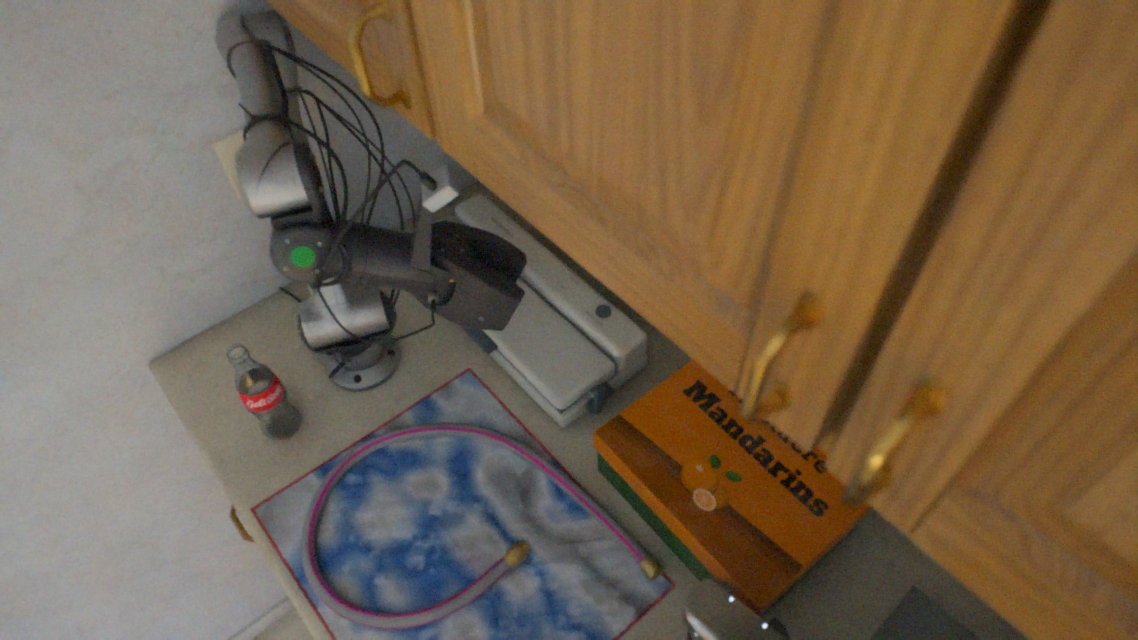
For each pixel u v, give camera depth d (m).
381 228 0.819
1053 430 0.304
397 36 0.573
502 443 0.988
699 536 0.818
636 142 0.410
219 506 1.402
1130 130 0.217
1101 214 0.236
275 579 1.673
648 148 0.405
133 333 1.061
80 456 1.126
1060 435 0.302
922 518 0.391
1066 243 0.250
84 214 0.917
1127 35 0.205
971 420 0.325
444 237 0.836
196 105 0.929
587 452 0.992
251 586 1.627
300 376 1.080
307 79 1.007
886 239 0.308
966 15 0.236
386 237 0.810
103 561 1.287
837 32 0.275
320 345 0.995
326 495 0.948
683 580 0.883
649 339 1.106
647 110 0.388
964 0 0.234
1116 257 0.240
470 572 0.894
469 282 0.824
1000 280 0.277
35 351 0.980
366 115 1.103
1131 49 0.206
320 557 0.911
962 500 0.359
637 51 0.370
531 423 1.022
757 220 0.376
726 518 0.830
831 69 0.285
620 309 1.143
